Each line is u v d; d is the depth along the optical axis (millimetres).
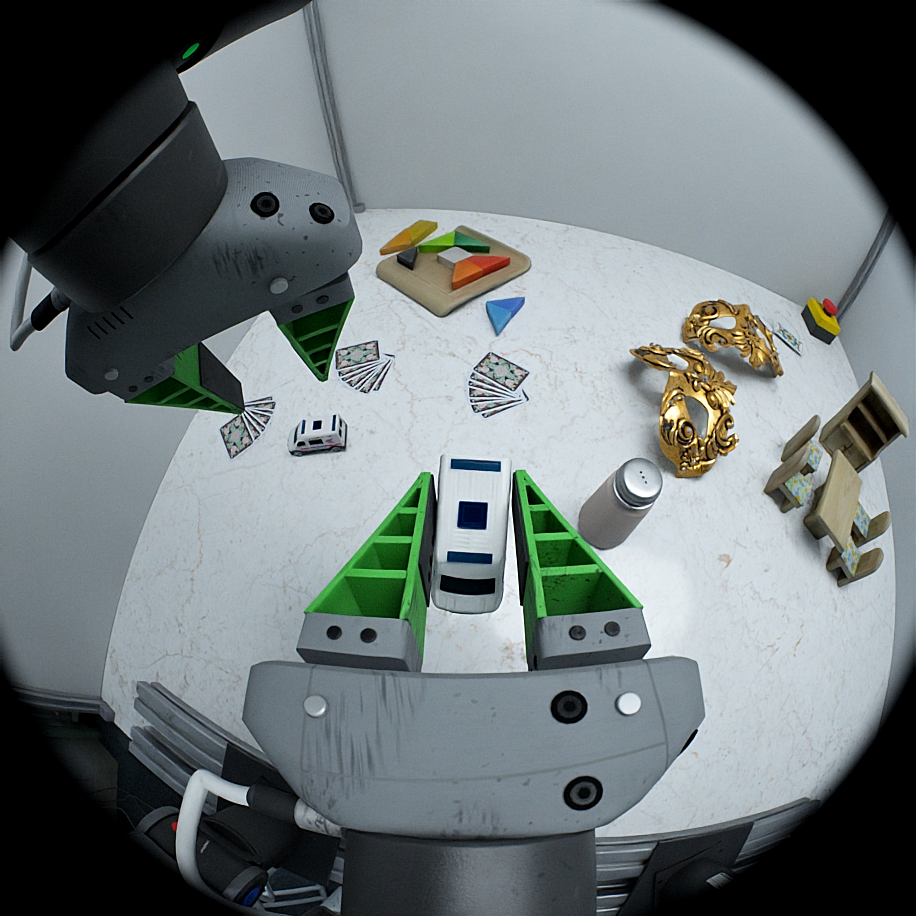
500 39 316
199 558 372
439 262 551
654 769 55
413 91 436
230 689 305
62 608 242
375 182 634
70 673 232
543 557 128
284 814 59
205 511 399
